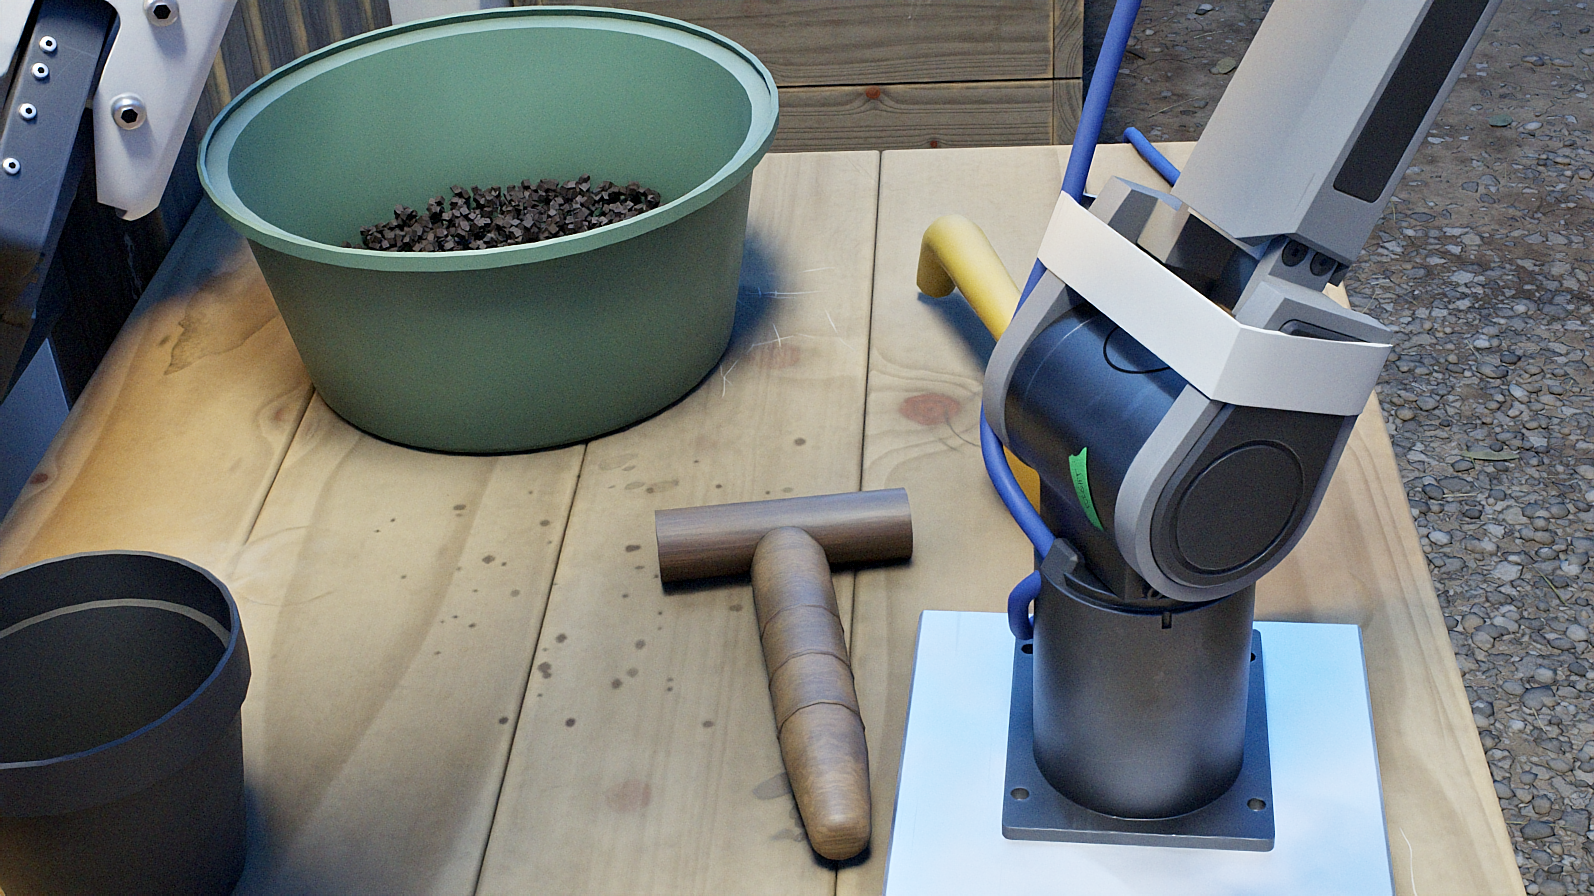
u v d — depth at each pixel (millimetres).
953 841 655
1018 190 1027
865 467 843
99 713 690
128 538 833
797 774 671
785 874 663
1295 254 573
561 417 854
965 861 648
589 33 964
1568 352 2477
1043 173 1040
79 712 688
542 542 814
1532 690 1998
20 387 1158
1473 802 671
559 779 705
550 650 761
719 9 2389
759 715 725
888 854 654
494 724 729
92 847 616
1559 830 1852
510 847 680
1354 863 638
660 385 871
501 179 995
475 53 971
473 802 698
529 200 970
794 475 841
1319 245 570
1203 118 3036
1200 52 3221
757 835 678
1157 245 607
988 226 999
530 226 949
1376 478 816
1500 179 2833
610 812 690
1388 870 635
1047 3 2361
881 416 872
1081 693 633
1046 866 644
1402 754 690
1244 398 559
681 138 957
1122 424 579
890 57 2408
